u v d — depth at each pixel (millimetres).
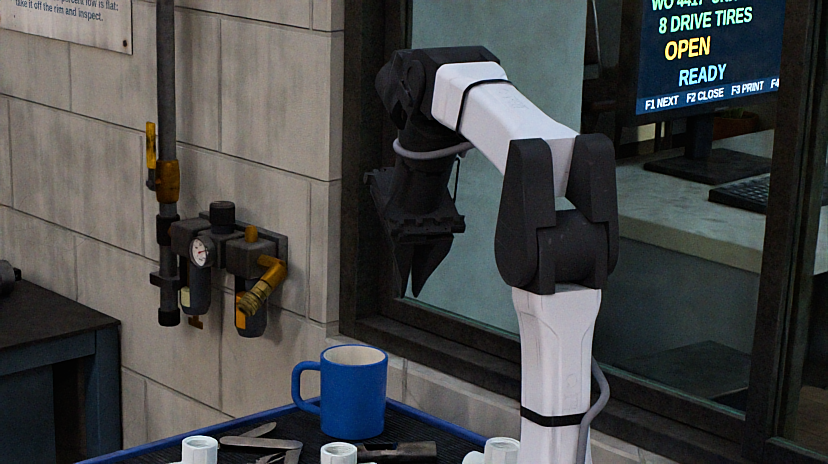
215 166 2568
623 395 2084
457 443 2082
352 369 2062
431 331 2348
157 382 2828
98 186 2847
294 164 2413
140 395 2880
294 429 2138
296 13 2338
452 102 1606
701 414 1989
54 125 2920
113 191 2813
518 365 2225
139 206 2759
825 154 1795
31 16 2898
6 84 3023
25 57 2950
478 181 2887
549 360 1495
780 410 1871
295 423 2157
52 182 2966
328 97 2326
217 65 2509
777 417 1872
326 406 2101
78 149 2873
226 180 2553
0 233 3157
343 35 2308
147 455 2071
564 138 1480
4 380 2847
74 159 2891
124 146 2758
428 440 2093
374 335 2390
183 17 2552
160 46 2519
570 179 1500
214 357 2678
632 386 2069
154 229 2738
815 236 1825
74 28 2796
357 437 2094
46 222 3011
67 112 2877
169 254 2628
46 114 2934
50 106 2917
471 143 1663
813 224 1817
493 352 2257
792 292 1820
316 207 2394
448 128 1687
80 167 2880
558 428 1511
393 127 2322
